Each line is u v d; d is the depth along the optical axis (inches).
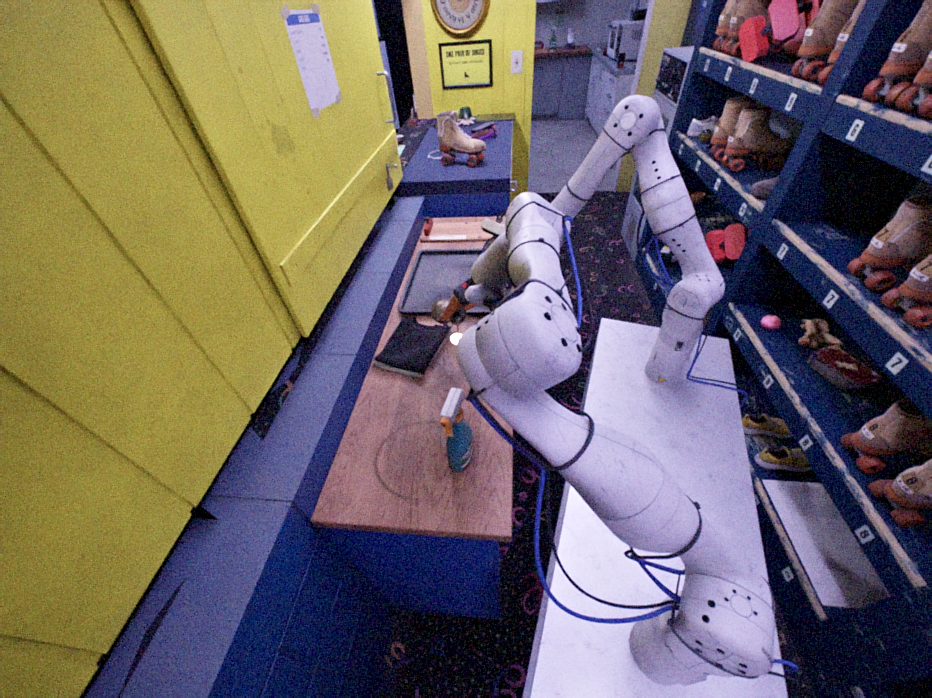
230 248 28.70
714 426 37.43
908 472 36.27
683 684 23.94
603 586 28.27
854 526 41.05
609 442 15.06
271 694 26.47
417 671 50.02
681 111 85.00
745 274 61.24
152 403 22.64
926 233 38.05
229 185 27.42
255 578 24.93
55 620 17.96
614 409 39.73
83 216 18.85
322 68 39.94
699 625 16.52
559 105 236.78
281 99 33.12
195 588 24.75
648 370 42.19
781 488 57.06
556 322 12.76
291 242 34.87
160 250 22.99
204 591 24.58
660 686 24.11
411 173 71.45
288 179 34.25
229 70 26.98
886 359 37.85
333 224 42.33
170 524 23.98
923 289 35.70
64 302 18.11
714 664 17.23
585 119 236.39
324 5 40.20
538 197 22.41
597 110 202.23
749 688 23.76
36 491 17.16
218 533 27.26
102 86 19.63
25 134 16.75
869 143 40.04
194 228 25.42
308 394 36.37
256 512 28.19
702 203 94.19
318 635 32.96
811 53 50.02
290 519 28.42
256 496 29.12
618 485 14.33
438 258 59.82
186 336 25.20
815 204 52.68
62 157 17.94
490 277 27.18
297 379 37.94
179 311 24.38
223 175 26.93
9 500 16.24
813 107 47.41
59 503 18.04
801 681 46.78
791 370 54.07
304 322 37.28
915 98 38.00
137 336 21.67
